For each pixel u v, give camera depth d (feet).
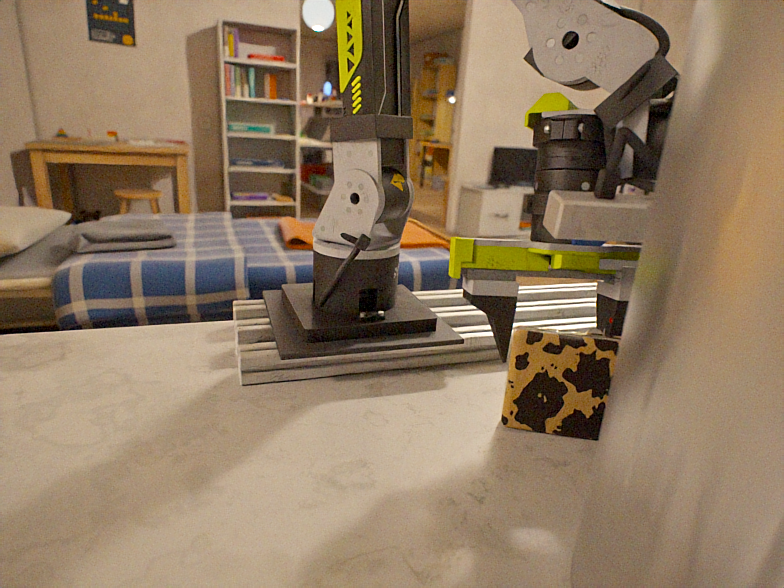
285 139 13.380
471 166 15.715
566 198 1.031
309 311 1.708
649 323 0.677
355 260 1.639
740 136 0.521
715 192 0.554
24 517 0.998
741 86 0.522
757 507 0.515
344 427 1.361
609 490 0.763
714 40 0.574
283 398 1.483
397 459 1.244
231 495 1.091
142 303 5.090
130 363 1.630
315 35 31.845
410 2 21.901
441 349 1.733
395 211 1.667
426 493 1.135
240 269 5.409
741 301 0.519
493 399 1.554
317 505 1.078
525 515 1.088
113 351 1.703
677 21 14.882
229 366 1.652
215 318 5.548
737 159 0.524
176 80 12.175
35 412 1.339
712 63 0.574
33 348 1.688
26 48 10.986
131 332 1.858
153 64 11.905
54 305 4.849
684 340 0.597
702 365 0.568
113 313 4.985
